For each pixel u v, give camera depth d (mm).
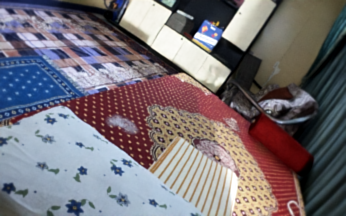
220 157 1125
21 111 1260
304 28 3221
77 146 506
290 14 3255
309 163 1494
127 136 862
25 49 1821
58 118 566
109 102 985
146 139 914
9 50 1675
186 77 1931
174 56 3658
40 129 497
